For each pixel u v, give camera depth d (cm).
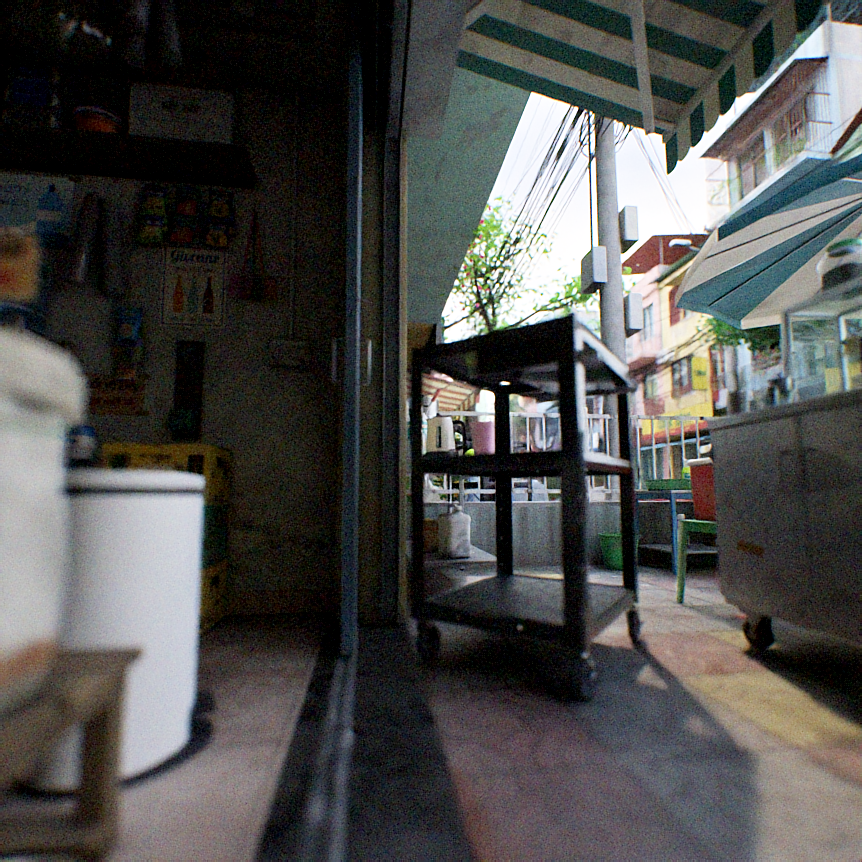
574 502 123.3
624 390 173.7
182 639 98.5
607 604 148.8
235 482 217.8
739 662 150.2
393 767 92.6
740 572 164.4
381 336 208.1
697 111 232.4
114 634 88.1
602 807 80.6
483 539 352.4
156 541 93.9
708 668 145.0
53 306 214.4
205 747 100.2
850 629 126.8
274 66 226.0
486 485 425.4
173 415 208.3
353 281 165.9
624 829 75.3
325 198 236.5
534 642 171.2
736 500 166.5
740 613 212.1
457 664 149.1
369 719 112.5
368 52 207.6
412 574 152.2
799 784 86.9
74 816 68.3
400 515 201.8
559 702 121.6
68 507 88.3
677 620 200.6
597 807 80.6
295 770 91.6
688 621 199.0
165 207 222.4
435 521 262.9
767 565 153.3
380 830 75.1
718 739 102.9
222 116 210.0
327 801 82.3
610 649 163.2
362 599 196.3
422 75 186.3
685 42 209.5
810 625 140.3
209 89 212.5
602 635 179.5
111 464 189.4
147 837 73.8
